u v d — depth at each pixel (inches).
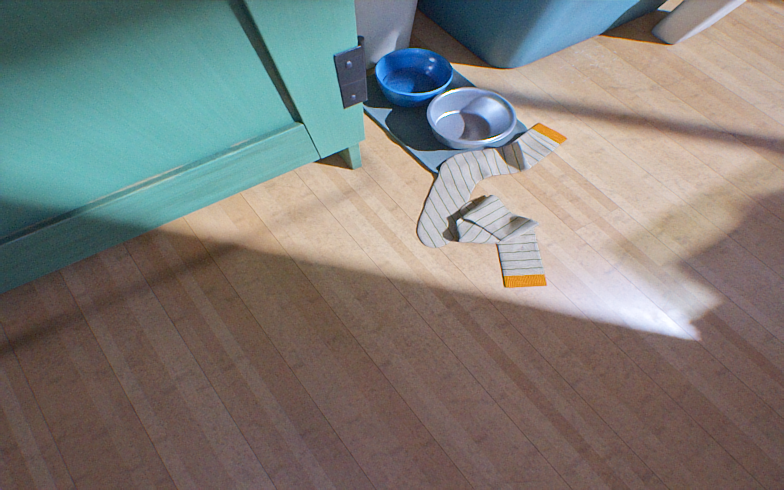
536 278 12.51
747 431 10.92
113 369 11.33
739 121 15.26
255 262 12.68
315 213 13.41
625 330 11.98
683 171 14.30
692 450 10.71
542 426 10.90
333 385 11.24
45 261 8.11
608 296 12.40
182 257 12.71
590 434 10.83
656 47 16.79
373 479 10.34
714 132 15.03
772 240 13.26
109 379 11.22
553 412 11.04
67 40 3.85
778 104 15.63
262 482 10.27
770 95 15.81
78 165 5.82
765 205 13.79
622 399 11.20
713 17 14.95
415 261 12.77
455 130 14.62
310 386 11.22
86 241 8.13
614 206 13.69
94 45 4.04
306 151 9.19
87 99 4.69
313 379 11.30
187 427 10.76
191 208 9.16
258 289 12.33
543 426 10.90
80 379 11.21
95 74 4.39
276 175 9.76
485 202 13.12
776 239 13.27
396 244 13.00
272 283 12.41
